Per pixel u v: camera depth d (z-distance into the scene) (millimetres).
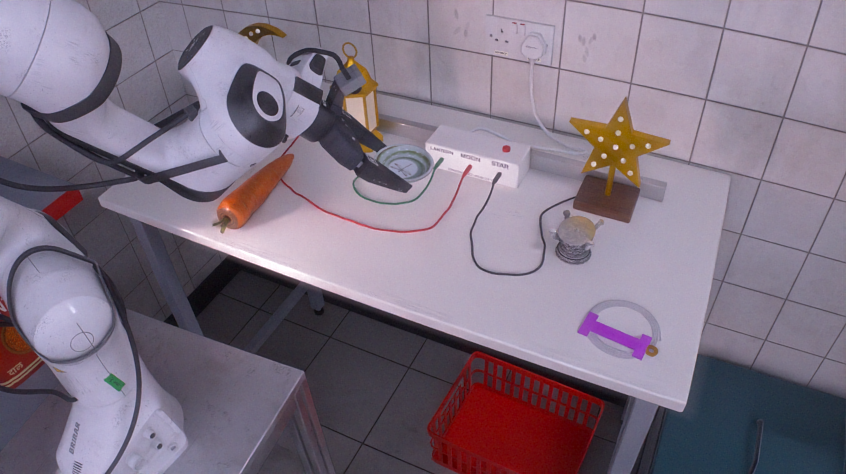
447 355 2053
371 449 1806
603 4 1171
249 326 2164
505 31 1289
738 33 1091
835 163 1151
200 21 1662
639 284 1044
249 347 1857
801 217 1255
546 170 1277
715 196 1210
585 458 1762
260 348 2091
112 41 603
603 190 1198
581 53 1255
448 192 1241
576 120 1120
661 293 1027
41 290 644
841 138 1117
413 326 2095
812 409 1396
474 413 1883
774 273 1368
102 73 580
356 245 1135
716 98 1186
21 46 506
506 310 1011
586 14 1199
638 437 1017
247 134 705
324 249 1129
